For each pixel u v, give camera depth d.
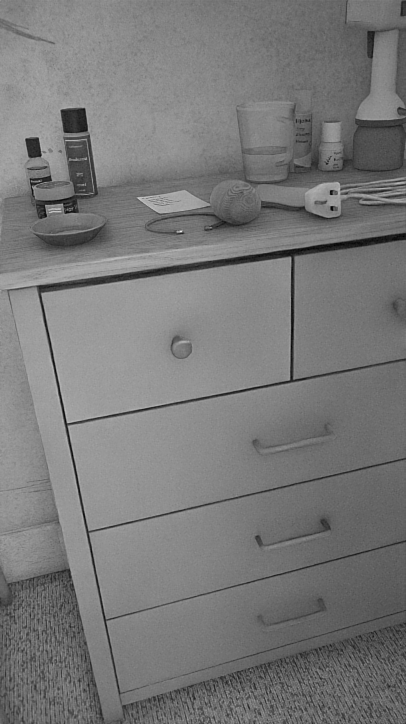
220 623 1.173
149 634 1.133
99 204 1.041
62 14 1.044
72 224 0.896
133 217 0.954
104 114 1.131
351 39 1.192
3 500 1.444
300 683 1.264
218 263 0.856
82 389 0.871
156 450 0.953
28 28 1.039
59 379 0.854
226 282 0.858
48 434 0.886
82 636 1.392
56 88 1.091
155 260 0.800
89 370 0.860
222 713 1.217
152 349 0.873
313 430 1.022
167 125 1.170
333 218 0.890
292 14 1.143
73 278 0.781
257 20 1.131
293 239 0.841
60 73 1.082
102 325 0.836
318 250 0.883
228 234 0.847
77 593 1.037
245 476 1.026
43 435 0.884
